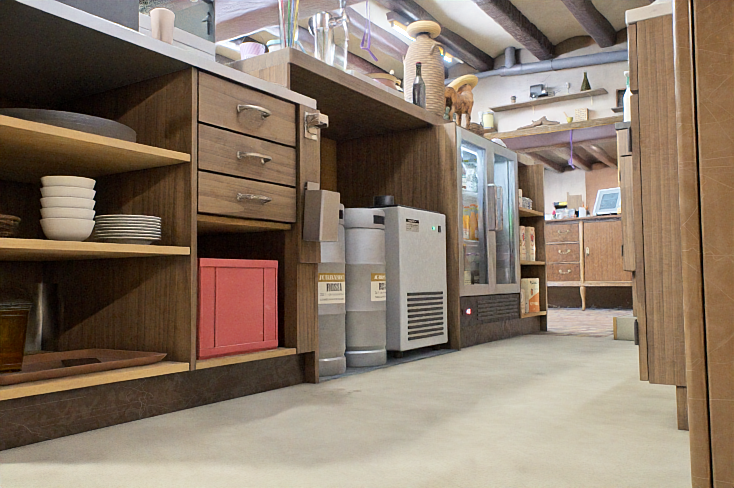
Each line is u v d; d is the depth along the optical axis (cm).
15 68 159.1
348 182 317.5
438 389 182.3
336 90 237.5
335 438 126.7
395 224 250.9
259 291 181.4
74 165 161.1
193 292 156.0
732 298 49.1
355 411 152.7
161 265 161.8
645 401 162.0
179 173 159.5
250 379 177.0
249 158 174.5
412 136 298.5
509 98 738.3
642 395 170.3
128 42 142.5
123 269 170.0
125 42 142.5
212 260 166.4
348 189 317.3
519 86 732.3
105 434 132.7
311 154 195.4
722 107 50.0
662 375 133.2
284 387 188.7
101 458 114.5
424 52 300.8
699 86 51.0
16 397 119.9
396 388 184.7
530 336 349.5
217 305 167.8
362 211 229.6
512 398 167.4
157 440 127.0
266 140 182.3
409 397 170.2
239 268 175.1
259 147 178.0
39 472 106.6
